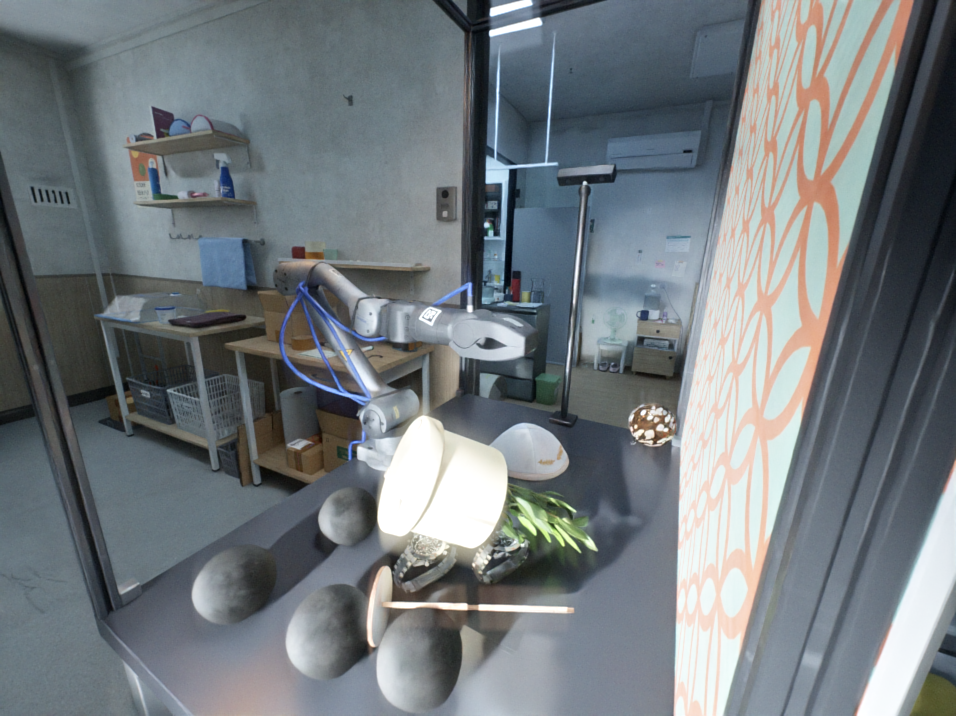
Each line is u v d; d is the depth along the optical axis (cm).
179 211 235.7
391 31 153.3
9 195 33.1
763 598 10.8
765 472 19.7
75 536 40.4
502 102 339.4
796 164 23.7
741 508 23.4
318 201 188.2
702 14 217.9
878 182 8.0
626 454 82.9
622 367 388.3
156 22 206.9
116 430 243.6
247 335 234.3
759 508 19.7
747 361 28.8
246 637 41.9
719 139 342.5
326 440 173.1
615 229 394.6
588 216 364.6
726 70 268.8
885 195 7.5
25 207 243.8
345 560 52.6
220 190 206.4
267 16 176.7
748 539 20.8
